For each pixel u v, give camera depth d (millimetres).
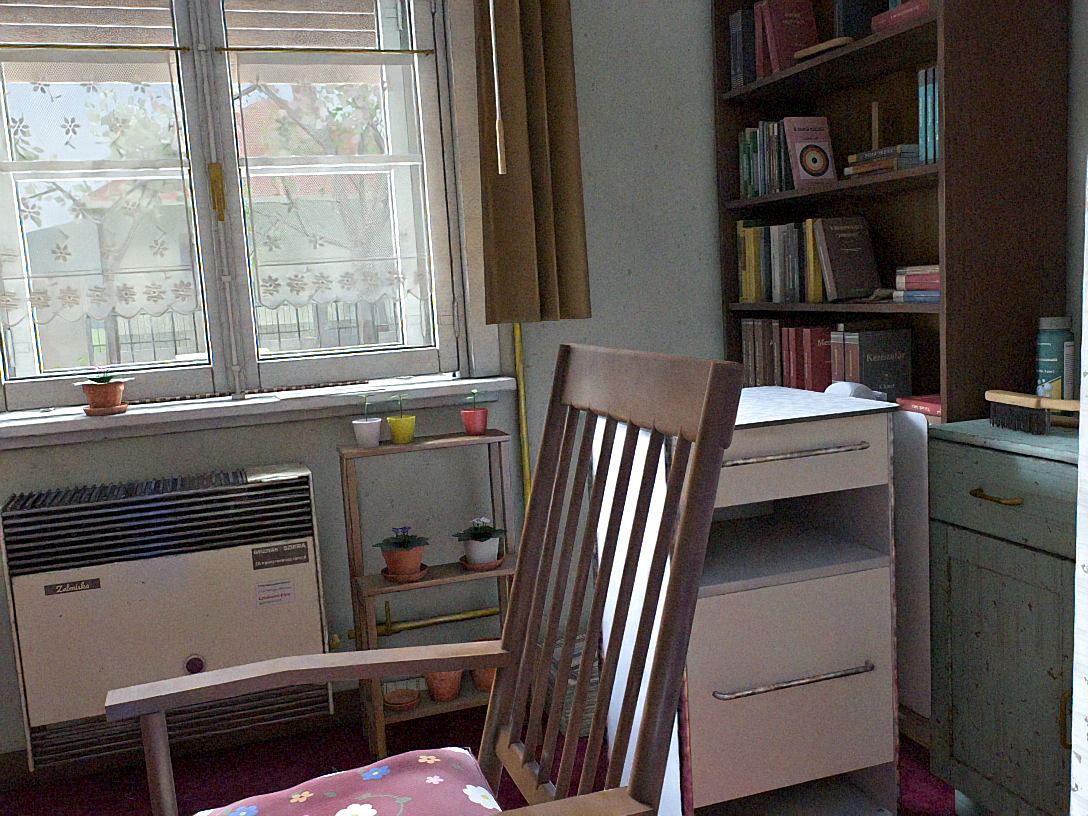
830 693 1823
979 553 1883
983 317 2075
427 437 2577
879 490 1840
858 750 1855
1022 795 1852
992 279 2072
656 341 2889
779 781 1808
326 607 2672
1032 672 1797
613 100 2774
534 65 2438
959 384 2074
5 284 2371
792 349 2652
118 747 2538
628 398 1178
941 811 2116
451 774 1219
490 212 2528
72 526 2322
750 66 2769
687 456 1044
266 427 2576
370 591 2342
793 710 1802
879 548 1857
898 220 2604
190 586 2323
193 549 2320
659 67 2806
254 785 2410
